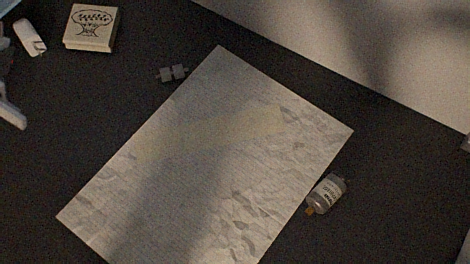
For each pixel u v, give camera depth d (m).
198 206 0.711
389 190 0.718
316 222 0.698
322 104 0.783
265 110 0.779
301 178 0.728
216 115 0.777
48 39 0.848
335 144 0.752
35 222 0.705
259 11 0.790
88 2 0.883
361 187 0.721
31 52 0.820
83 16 0.830
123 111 0.783
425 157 0.740
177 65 0.793
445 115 0.743
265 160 0.741
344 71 0.794
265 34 0.835
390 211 0.704
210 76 0.810
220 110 0.781
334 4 0.677
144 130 0.767
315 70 0.812
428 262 0.672
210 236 0.691
